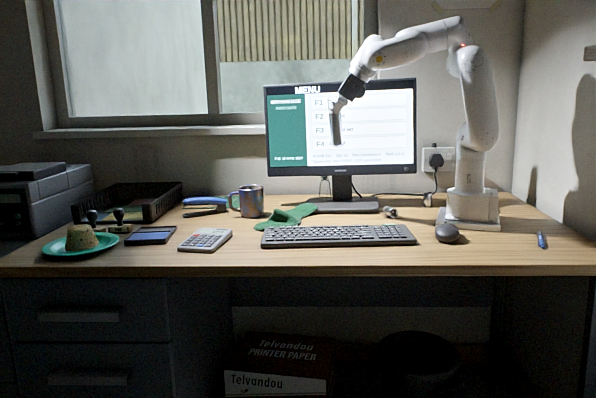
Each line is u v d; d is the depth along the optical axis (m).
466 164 1.285
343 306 1.777
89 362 1.156
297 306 1.787
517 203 1.540
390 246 1.158
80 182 1.603
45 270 1.085
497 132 1.173
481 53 1.134
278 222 1.363
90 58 3.271
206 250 1.142
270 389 1.479
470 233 1.242
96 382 1.128
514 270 1.024
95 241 1.205
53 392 1.180
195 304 1.350
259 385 1.484
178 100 5.156
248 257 1.107
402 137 1.473
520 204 1.526
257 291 1.783
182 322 1.231
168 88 4.842
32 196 1.344
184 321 1.248
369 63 1.204
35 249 1.206
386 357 1.508
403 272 1.039
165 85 4.755
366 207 1.469
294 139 1.522
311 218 1.425
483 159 1.287
